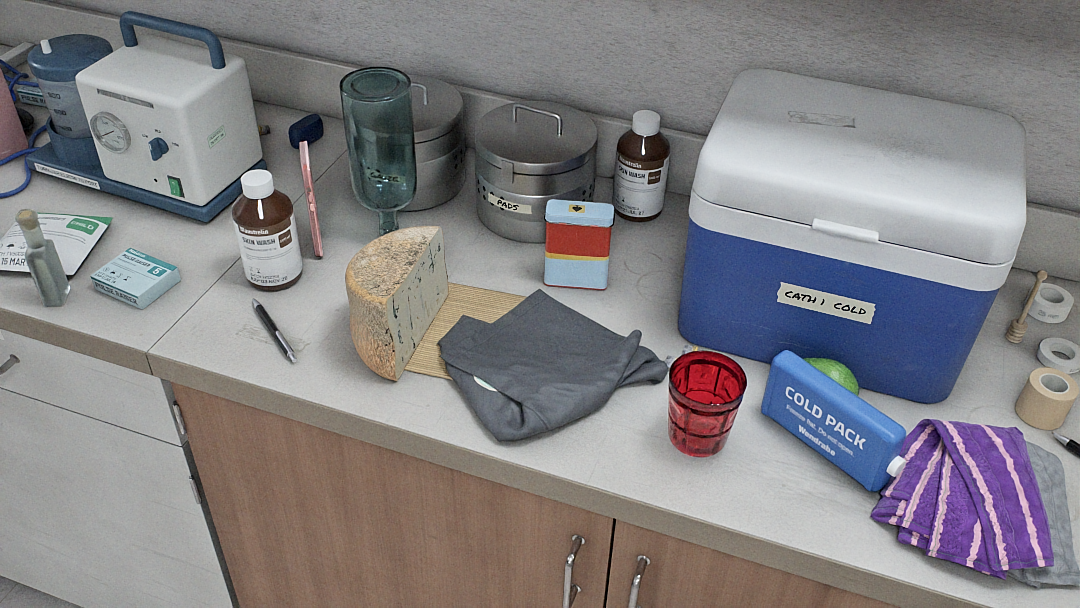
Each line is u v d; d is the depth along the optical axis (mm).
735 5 1320
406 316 1180
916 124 1152
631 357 1195
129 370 1293
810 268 1116
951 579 1000
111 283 1280
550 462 1103
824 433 1093
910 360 1149
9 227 1405
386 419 1145
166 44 1408
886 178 1063
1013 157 1102
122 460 1447
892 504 1045
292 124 1569
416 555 1324
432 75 1558
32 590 1986
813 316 1157
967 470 1030
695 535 1064
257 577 1525
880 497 1077
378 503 1279
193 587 1626
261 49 1621
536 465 1099
